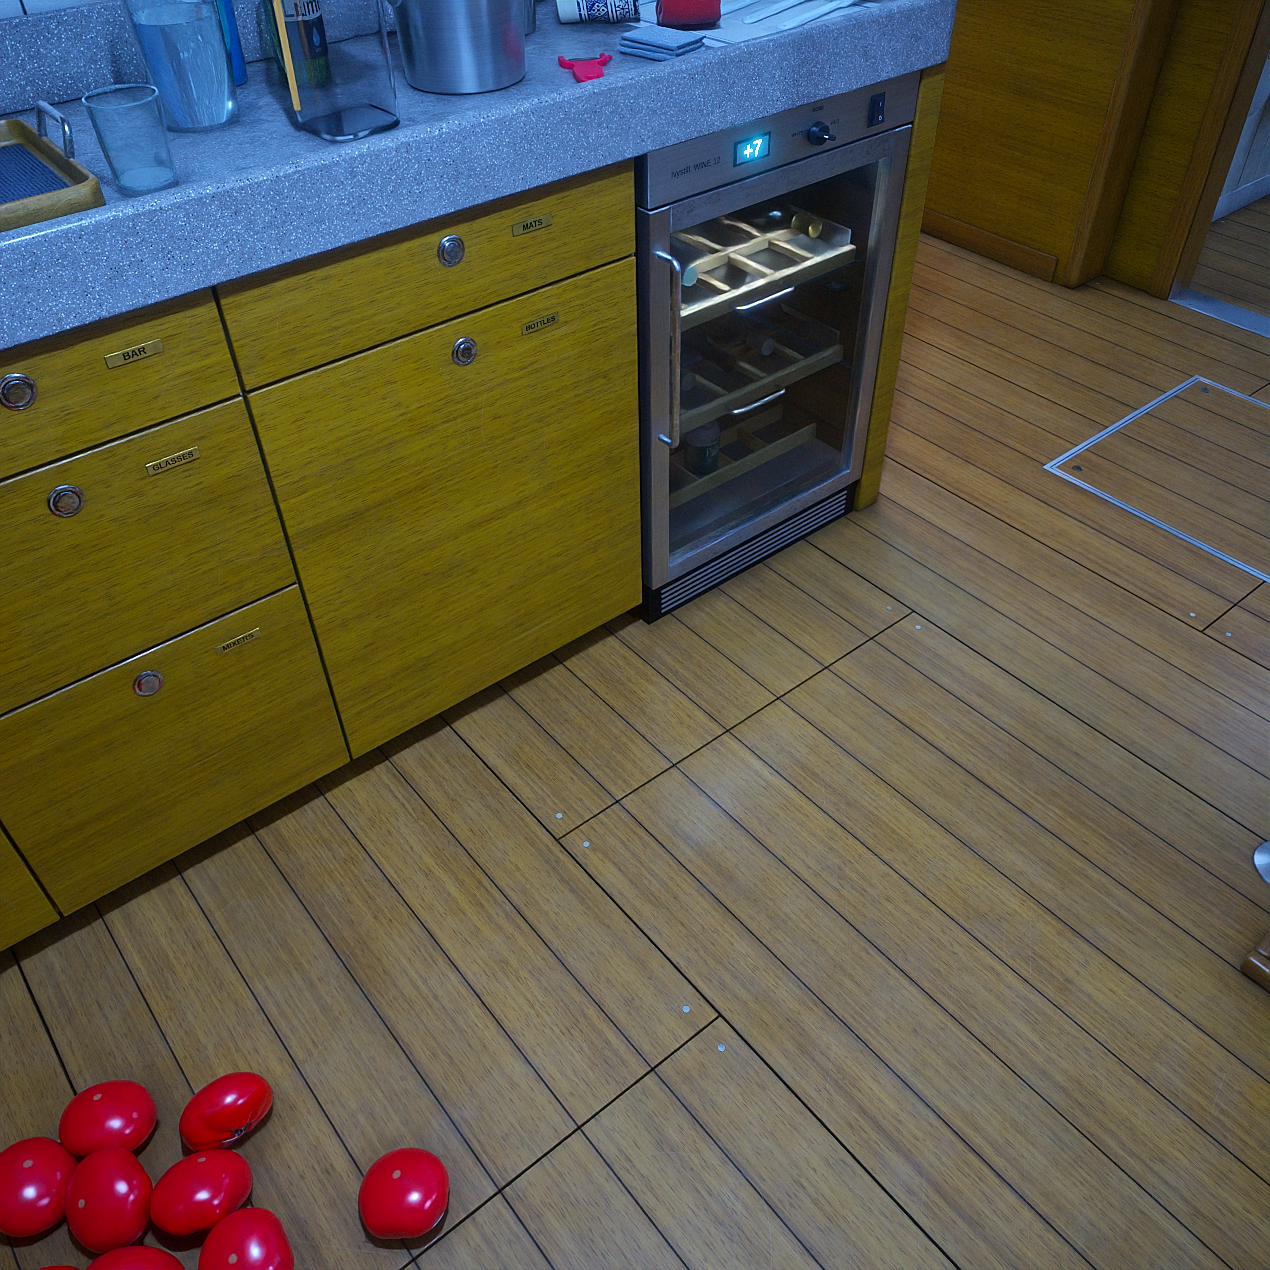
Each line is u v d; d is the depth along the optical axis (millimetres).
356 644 1574
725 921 1562
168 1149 1340
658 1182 1302
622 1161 1321
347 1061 1418
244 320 1215
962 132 3049
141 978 1510
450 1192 1298
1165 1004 1458
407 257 1302
